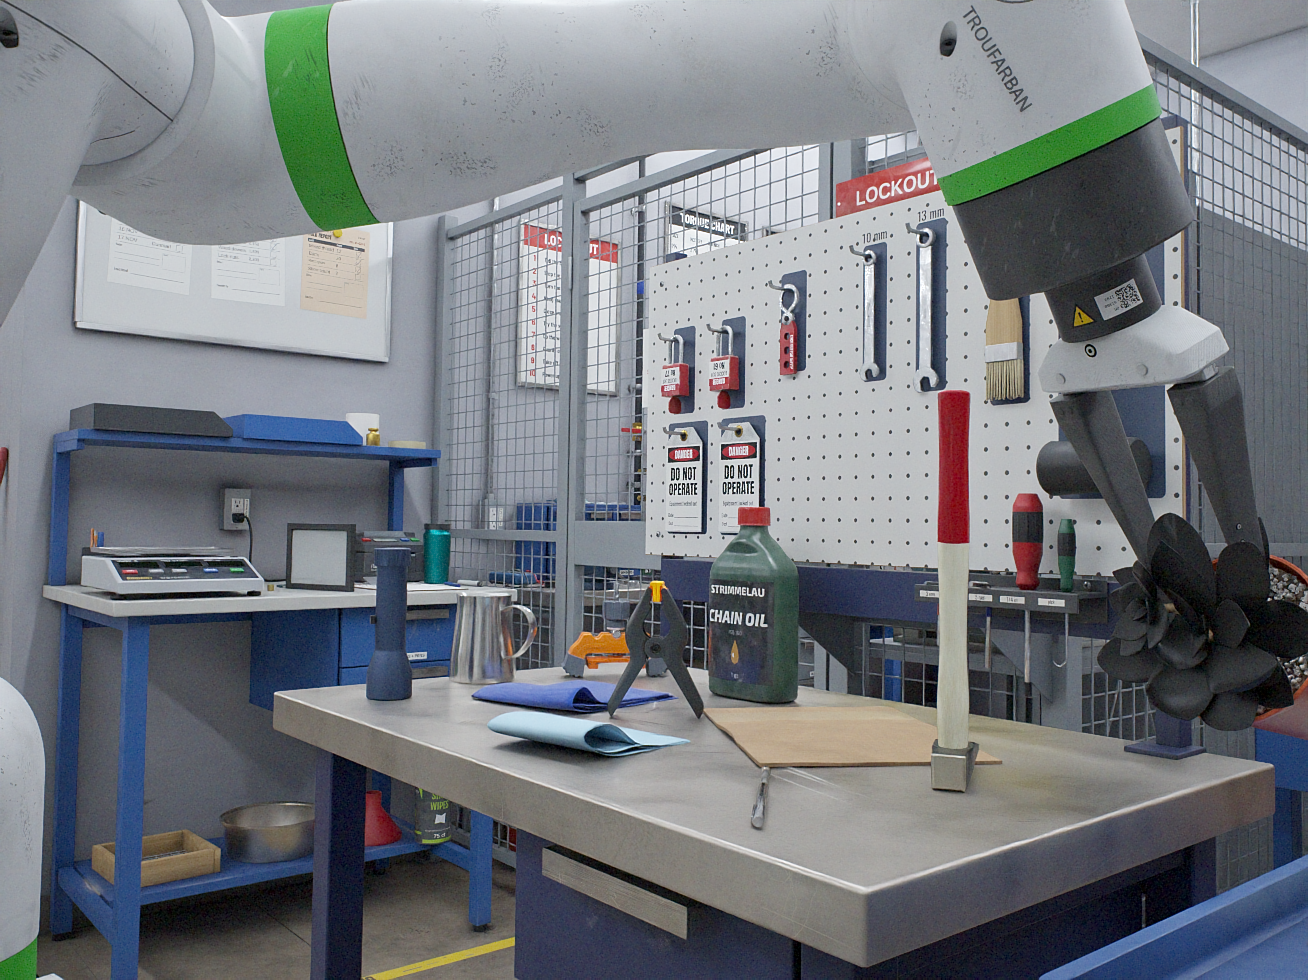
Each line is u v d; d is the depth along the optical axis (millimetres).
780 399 1411
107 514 3057
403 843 3148
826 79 608
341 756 1169
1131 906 985
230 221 627
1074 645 1928
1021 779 910
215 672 3231
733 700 1298
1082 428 584
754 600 1286
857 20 564
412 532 3397
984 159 503
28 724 660
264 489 3336
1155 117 498
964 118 501
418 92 594
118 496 3076
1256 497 2470
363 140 600
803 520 1373
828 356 1352
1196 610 559
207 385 3236
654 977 832
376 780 3465
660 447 1591
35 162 457
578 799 840
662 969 826
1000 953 856
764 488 1427
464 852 3070
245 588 2598
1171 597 555
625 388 4228
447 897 3263
